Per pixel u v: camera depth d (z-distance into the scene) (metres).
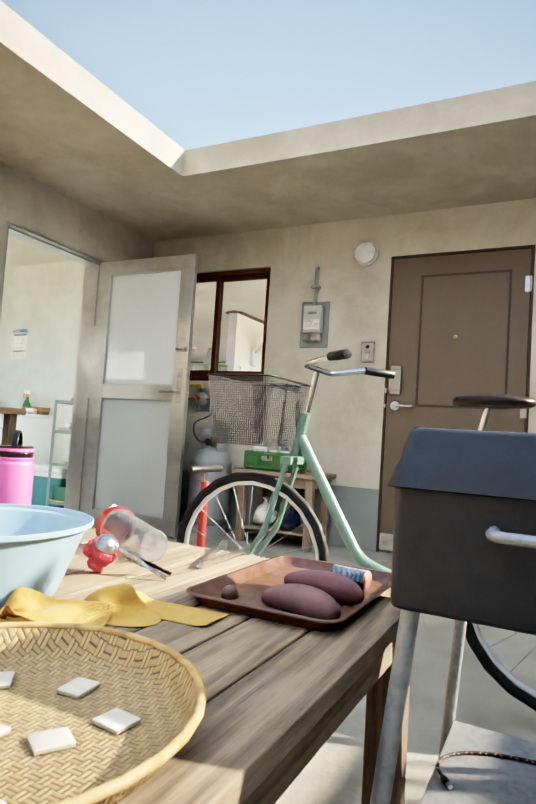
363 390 4.138
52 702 0.595
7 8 2.579
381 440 4.051
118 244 4.684
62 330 5.541
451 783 0.900
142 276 4.334
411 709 1.652
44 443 5.405
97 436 4.375
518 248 3.762
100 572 1.133
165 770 0.496
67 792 0.453
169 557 1.316
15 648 0.692
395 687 0.662
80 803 0.383
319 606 0.909
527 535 0.565
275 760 0.556
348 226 4.295
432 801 0.852
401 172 3.503
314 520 1.930
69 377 5.452
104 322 4.439
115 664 0.673
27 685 0.629
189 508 2.146
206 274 4.854
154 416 4.178
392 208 4.042
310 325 4.286
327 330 4.286
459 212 3.947
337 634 0.868
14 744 0.515
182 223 4.595
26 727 0.544
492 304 3.803
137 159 3.558
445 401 3.882
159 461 4.126
